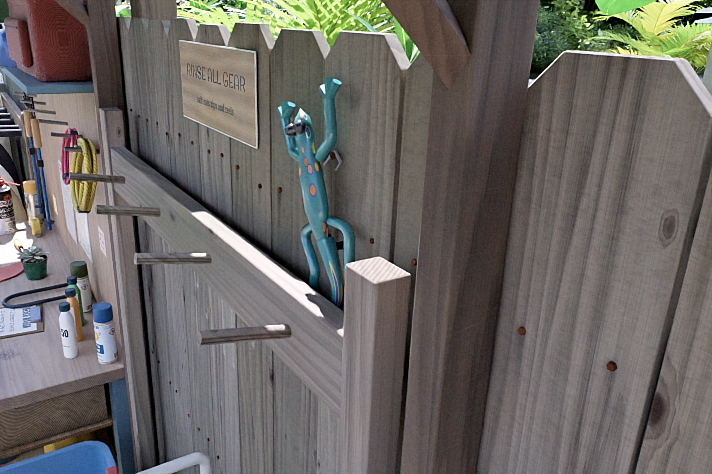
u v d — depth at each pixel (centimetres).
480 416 51.4
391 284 51.8
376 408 55.7
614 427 41.5
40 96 244.5
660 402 38.2
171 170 119.9
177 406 147.6
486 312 47.4
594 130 39.1
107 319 165.9
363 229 64.0
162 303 143.9
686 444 37.2
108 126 132.1
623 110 37.2
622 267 39.0
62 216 247.1
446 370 46.9
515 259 46.7
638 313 38.6
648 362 38.6
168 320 141.4
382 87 57.2
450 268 43.7
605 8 324.6
